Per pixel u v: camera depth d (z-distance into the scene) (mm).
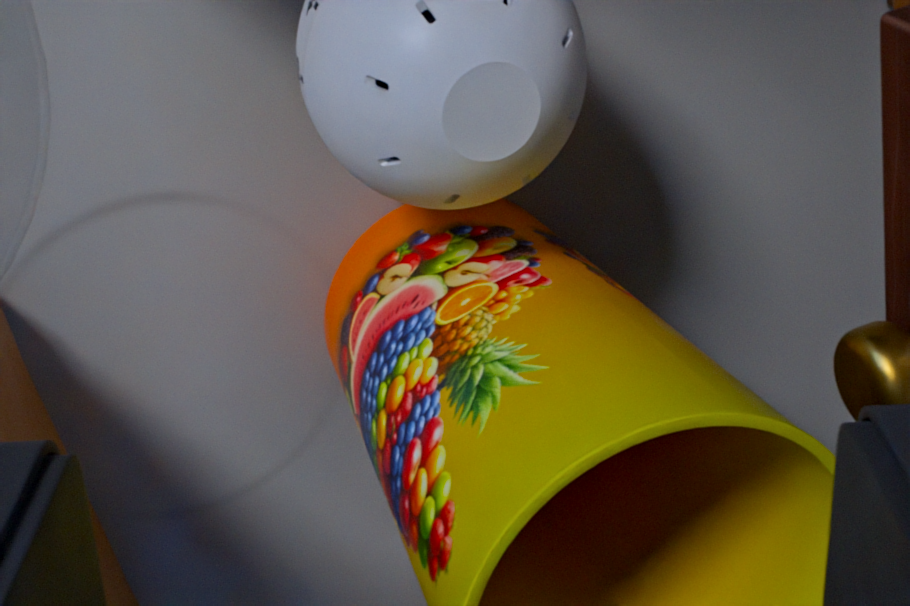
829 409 415
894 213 274
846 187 380
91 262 317
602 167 351
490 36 250
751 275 382
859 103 369
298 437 356
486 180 263
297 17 308
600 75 339
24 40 290
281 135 319
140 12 296
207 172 317
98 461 340
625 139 350
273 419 351
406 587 390
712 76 350
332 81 258
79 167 306
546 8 257
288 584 376
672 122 352
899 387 250
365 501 372
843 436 119
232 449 351
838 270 392
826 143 371
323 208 330
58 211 309
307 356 346
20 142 299
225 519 360
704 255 374
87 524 122
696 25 342
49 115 299
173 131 310
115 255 318
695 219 368
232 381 342
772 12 348
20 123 298
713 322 385
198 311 331
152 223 317
